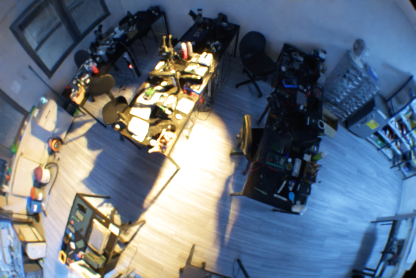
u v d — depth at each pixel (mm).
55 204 1935
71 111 2583
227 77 2669
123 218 1935
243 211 1957
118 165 2204
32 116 1580
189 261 1222
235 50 2663
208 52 1885
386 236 1260
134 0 2323
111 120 1936
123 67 2874
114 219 1924
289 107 1629
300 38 1904
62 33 1605
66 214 1891
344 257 1443
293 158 1436
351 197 1855
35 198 1691
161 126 1576
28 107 1548
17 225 1227
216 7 2087
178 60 1875
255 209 1957
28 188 1685
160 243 1822
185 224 1919
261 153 1464
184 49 1741
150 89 1710
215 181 2109
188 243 1825
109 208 1979
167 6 2344
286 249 1708
